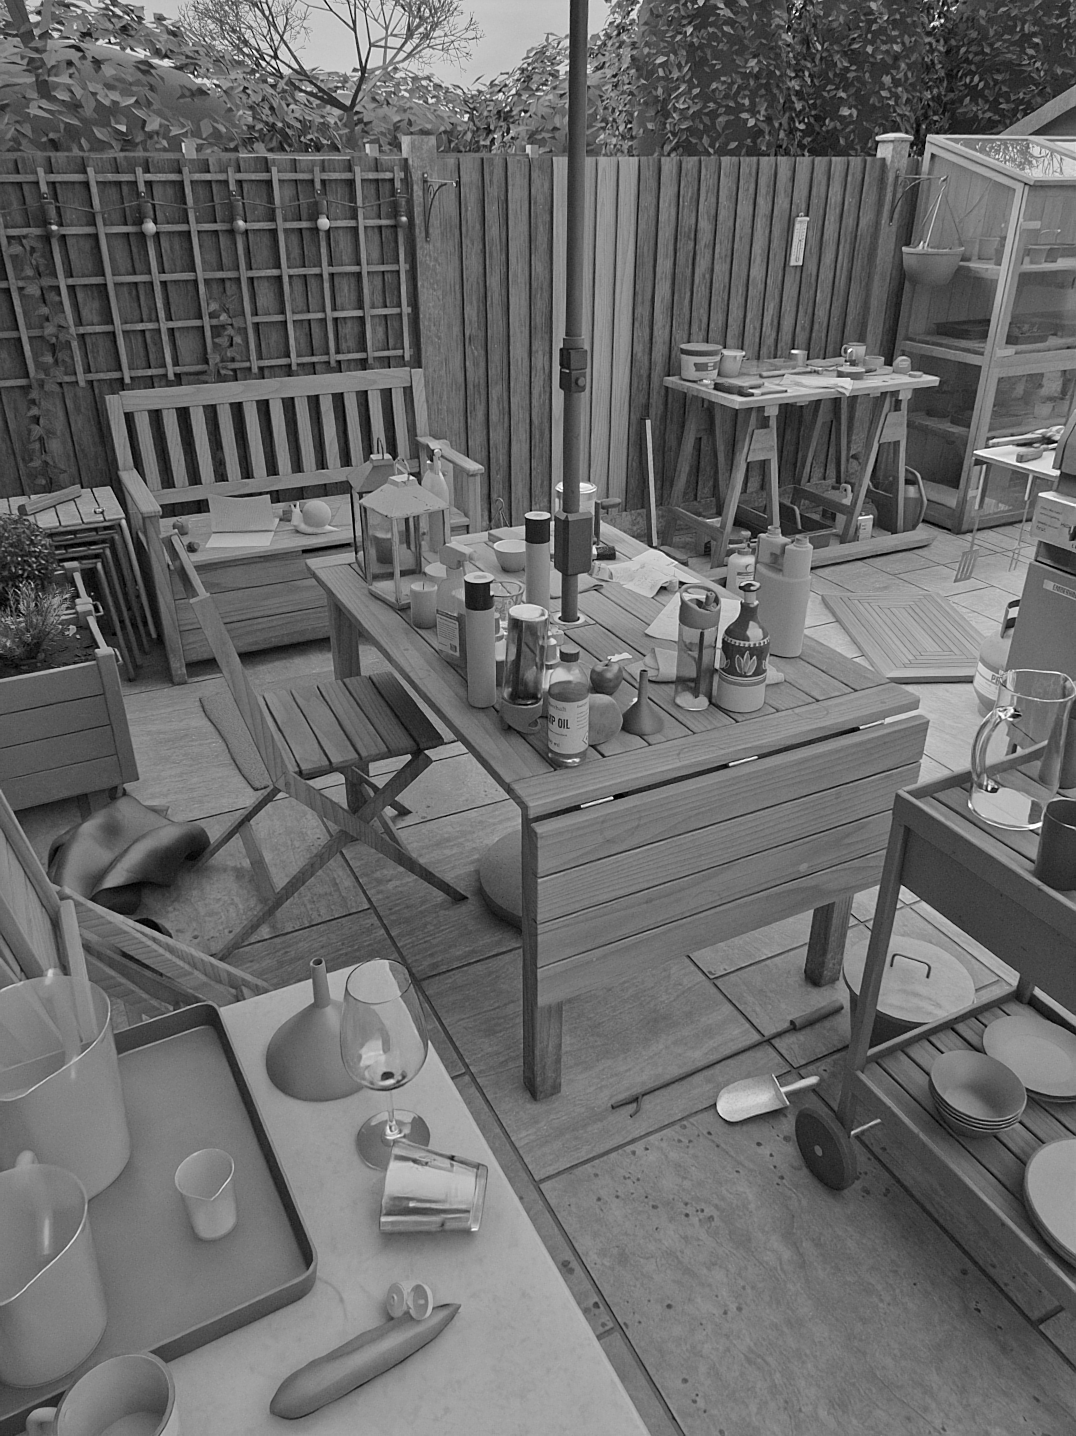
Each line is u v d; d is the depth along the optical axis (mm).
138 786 3146
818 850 2051
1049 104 8469
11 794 2872
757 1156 1994
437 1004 2347
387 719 2548
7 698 2762
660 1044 2243
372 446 4342
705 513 4912
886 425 4766
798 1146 1977
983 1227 1863
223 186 3705
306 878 2472
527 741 1901
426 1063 1223
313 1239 1025
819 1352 1668
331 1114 1158
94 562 3569
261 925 2584
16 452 3756
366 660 3928
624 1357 1661
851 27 10334
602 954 1892
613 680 2027
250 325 3914
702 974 2441
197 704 3612
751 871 1984
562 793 1738
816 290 5019
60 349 3684
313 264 3947
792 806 1959
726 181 4569
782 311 4975
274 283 3920
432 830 2946
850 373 4661
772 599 2166
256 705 2205
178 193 3658
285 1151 1115
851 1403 1601
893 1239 1842
